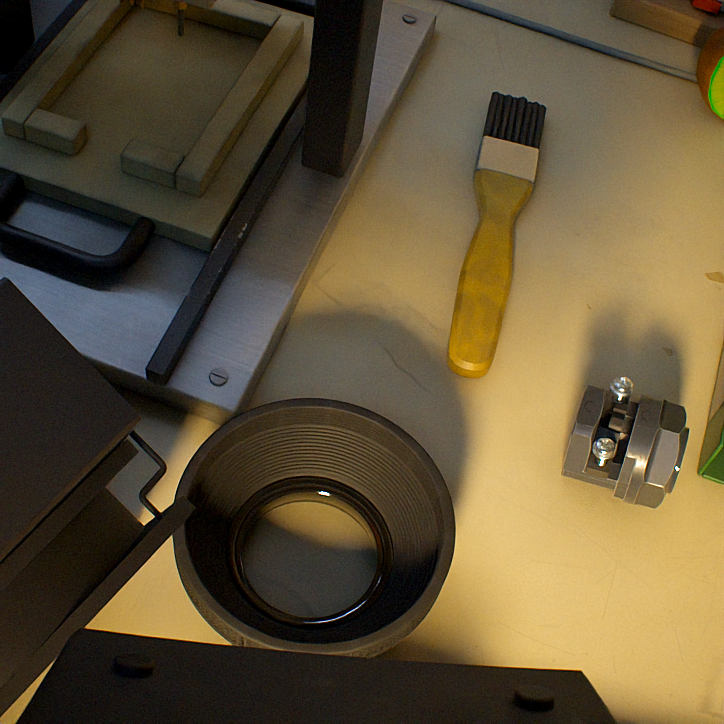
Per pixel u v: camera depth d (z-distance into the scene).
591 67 0.554
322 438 0.386
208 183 0.442
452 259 0.468
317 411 0.375
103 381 0.259
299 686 0.151
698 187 0.513
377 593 0.365
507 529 0.398
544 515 0.403
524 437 0.422
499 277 0.453
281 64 0.485
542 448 0.420
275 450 0.384
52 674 0.143
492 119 0.510
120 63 0.481
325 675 0.156
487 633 0.374
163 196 0.438
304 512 0.394
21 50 0.490
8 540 0.238
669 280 0.476
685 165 0.520
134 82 0.475
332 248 0.465
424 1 0.570
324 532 0.390
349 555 0.386
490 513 0.401
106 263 0.418
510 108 0.516
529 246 0.478
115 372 0.405
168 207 0.435
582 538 0.399
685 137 0.532
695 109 0.546
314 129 0.449
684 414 0.391
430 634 0.372
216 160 0.441
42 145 0.446
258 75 0.470
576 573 0.391
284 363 0.429
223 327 0.419
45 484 0.245
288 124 0.474
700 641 0.380
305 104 0.482
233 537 0.370
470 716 0.145
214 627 0.337
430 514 0.371
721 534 0.406
